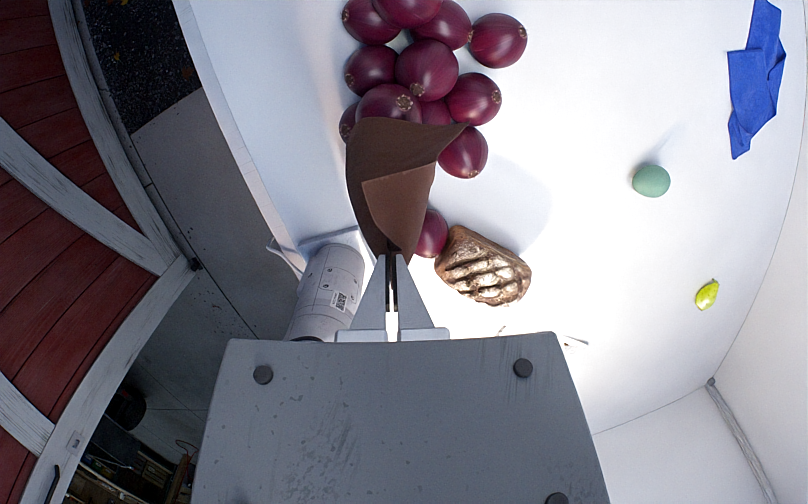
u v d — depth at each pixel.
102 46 0.872
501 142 0.469
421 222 0.197
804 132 0.406
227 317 1.710
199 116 1.116
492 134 0.462
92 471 2.117
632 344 0.756
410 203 0.183
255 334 1.785
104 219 0.980
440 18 0.314
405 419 0.078
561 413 0.079
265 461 0.066
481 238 0.521
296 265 0.580
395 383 0.086
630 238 0.569
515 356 0.094
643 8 0.343
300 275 0.592
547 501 0.059
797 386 0.486
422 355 0.094
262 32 0.368
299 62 0.396
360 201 0.238
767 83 0.354
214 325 1.748
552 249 0.575
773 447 0.537
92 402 0.708
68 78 0.781
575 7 0.356
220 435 0.069
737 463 0.664
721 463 0.707
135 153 1.163
